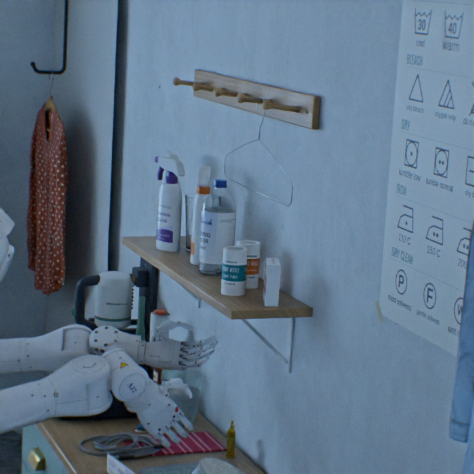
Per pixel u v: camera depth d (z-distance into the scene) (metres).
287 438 3.067
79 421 3.455
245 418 3.312
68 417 3.448
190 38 3.667
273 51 3.120
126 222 4.262
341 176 2.786
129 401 2.738
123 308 3.951
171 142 3.830
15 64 5.056
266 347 3.179
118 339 3.192
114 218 4.391
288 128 3.043
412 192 2.498
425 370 2.463
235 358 3.372
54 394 2.657
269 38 3.142
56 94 4.974
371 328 2.665
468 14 2.305
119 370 2.718
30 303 5.242
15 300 5.219
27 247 4.898
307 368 2.958
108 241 4.333
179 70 3.757
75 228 4.730
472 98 2.296
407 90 2.511
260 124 3.200
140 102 4.107
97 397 2.707
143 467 3.151
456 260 2.351
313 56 2.911
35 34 5.061
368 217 2.673
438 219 2.409
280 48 3.081
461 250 2.335
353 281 2.739
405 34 2.517
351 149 2.741
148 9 4.021
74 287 4.752
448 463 2.388
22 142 5.118
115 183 4.375
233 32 3.361
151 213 4.014
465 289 2.139
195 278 3.154
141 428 3.416
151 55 3.998
